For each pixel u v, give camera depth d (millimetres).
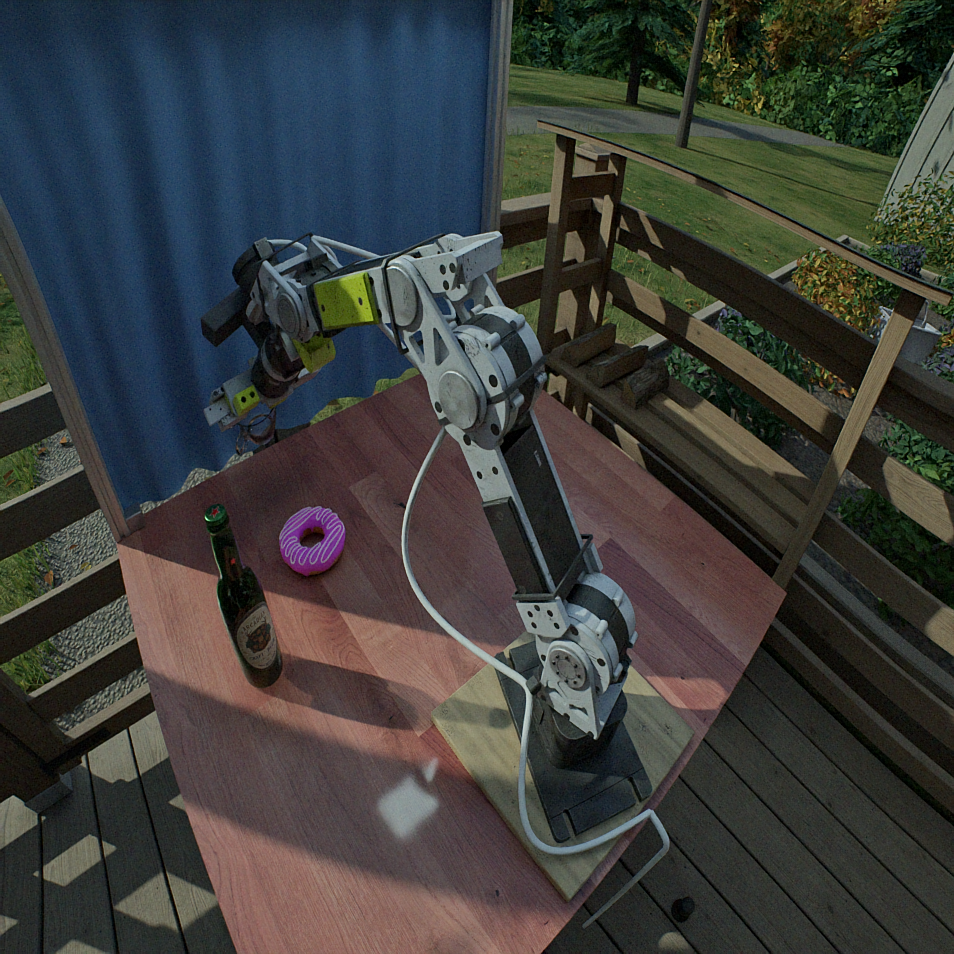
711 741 1350
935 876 1068
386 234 898
